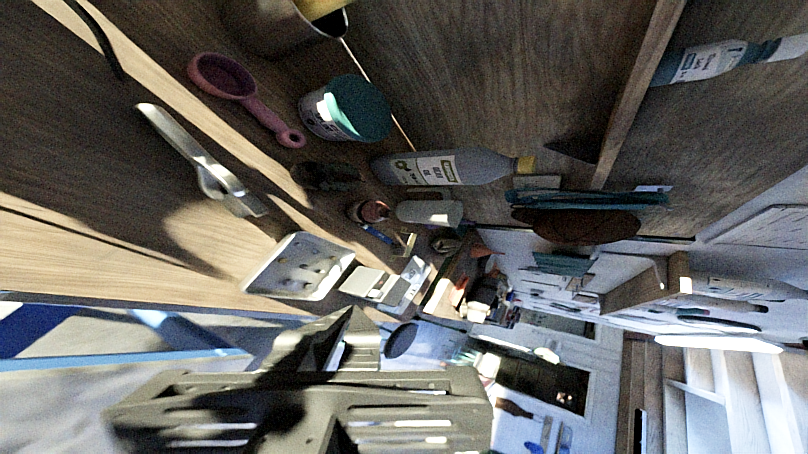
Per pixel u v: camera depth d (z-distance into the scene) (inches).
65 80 6.58
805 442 52.29
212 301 10.66
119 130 7.52
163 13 7.73
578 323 319.31
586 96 12.51
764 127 11.82
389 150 18.07
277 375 4.69
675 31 9.27
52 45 6.32
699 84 10.75
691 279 26.62
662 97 11.65
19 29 5.93
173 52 8.09
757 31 8.72
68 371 8.85
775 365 62.26
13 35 5.88
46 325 23.18
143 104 7.80
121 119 7.51
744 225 20.28
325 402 3.94
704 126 12.50
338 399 3.92
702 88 10.88
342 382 4.54
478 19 10.46
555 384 283.30
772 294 24.10
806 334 49.02
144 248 8.55
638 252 31.34
